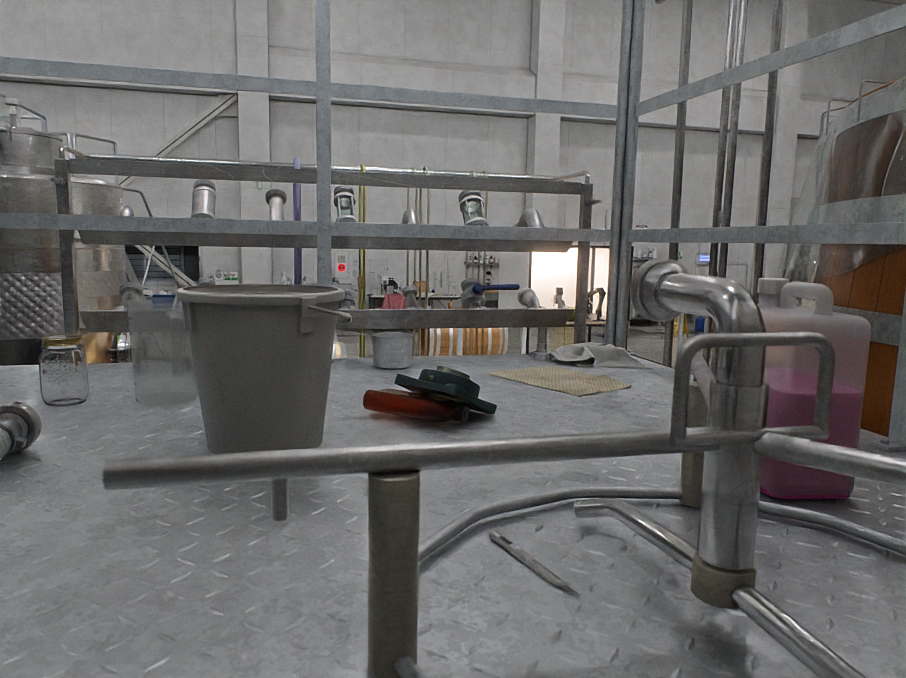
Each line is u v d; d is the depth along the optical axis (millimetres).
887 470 520
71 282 1876
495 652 582
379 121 14199
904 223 1204
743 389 583
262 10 12910
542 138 14664
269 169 1985
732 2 1702
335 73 13473
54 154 5349
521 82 14444
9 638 588
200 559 740
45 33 12155
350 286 14315
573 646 593
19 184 4790
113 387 1574
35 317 4949
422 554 728
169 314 1991
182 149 13329
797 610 660
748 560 607
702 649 593
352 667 556
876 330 1454
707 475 612
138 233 1967
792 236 1462
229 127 13486
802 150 16876
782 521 877
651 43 15469
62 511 861
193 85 1792
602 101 14962
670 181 16087
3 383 1592
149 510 870
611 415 1409
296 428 1085
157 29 12592
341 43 13789
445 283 15061
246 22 12870
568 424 1331
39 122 12650
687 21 1871
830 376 597
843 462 541
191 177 1936
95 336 5301
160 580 693
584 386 1686
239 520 845
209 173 1946
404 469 529
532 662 569
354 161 14188
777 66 1496
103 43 12405
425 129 14463
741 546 602
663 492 925
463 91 14161
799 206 16353
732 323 589
